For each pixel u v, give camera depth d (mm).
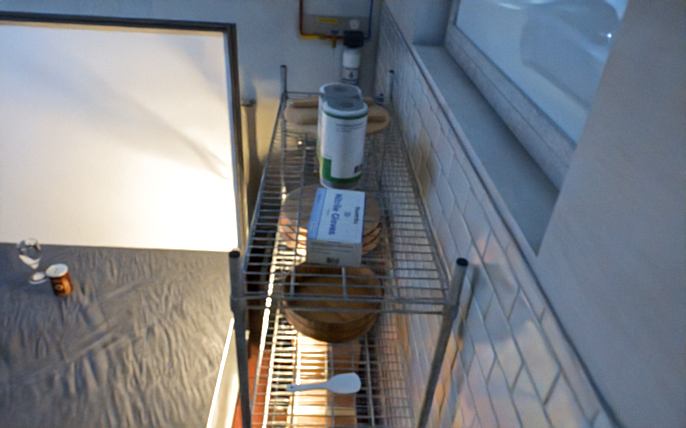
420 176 1446
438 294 1190
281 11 2546
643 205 467
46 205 2184
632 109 489
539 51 966
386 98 1958
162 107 1935
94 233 2269
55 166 2077
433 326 1225
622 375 489
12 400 1602
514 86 1059
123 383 1679
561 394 594
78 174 2099
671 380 422
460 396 988
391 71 1903
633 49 491
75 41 1795
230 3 2523
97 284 2086
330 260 1034
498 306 806
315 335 1471
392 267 1054
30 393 1627
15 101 1919
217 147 2031
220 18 2563
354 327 1452
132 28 1770
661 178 444
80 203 2179
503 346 778
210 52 1818
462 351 986
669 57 439
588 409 536
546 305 639
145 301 2015
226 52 1818
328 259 1033
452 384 1045
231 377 2301
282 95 1912
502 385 776
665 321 432
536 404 658
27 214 2210
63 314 1932
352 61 2576
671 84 436
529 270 698
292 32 2605
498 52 1189
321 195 1157
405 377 1395
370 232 1841
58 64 1841
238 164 2048
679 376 413
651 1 466
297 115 1707
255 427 2341
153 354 1789
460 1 1535
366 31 2600
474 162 973
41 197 2161
